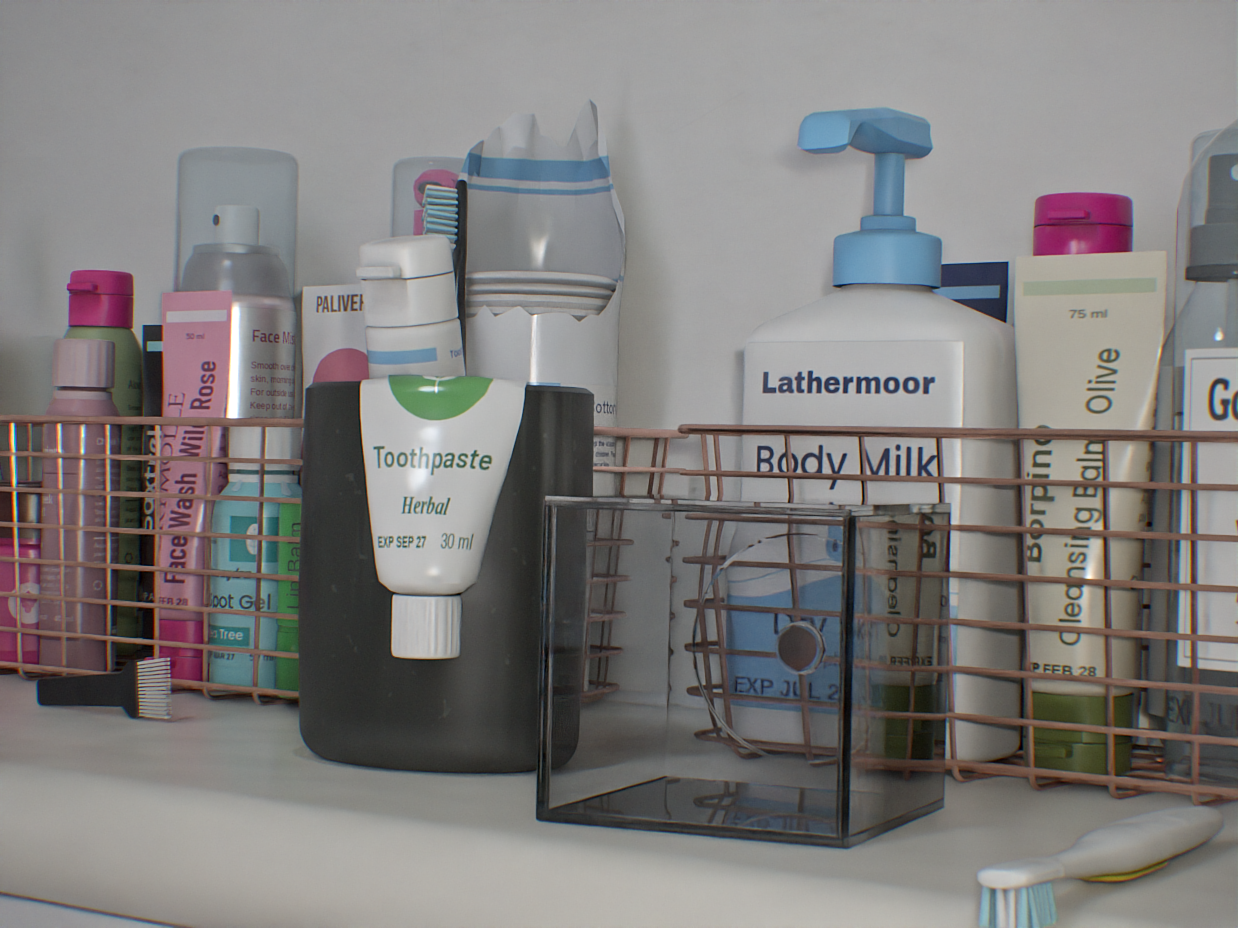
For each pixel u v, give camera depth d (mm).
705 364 858
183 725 756
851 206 824
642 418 874
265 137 986
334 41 964
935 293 699
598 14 888
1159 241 759
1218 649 620
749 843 549
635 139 877
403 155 942
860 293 692
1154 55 760
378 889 560
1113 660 648
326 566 666
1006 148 790
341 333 867
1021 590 692
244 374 917
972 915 480
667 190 869
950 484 669
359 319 860
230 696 839
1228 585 618
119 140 1036
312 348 880
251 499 811
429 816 578
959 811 608
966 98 799
